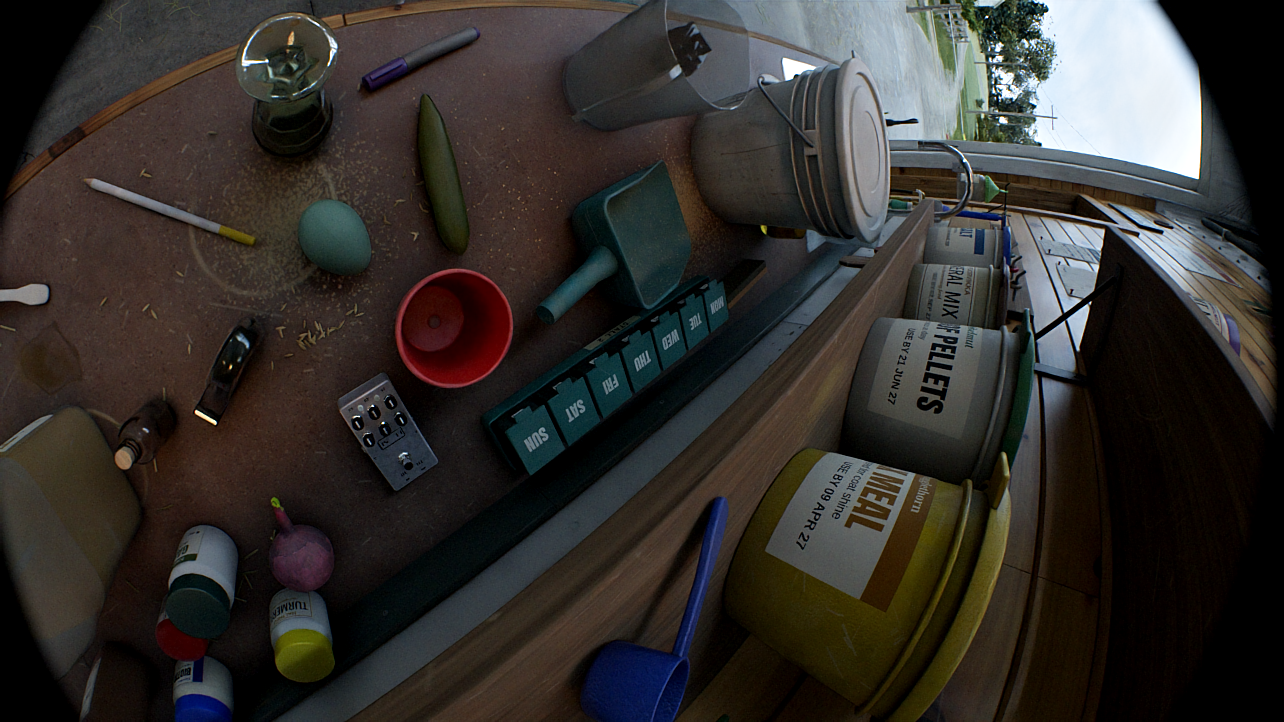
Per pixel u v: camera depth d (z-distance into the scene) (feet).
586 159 1.526
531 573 1.320
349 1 2.222
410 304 1.189
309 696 0.905
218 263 0.742
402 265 1.158
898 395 0.850
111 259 0.479
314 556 0.944
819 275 2.963
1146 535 0.457
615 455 1.722
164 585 0.671
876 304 1.000
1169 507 0.387
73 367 0.426
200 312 0.732
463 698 0.324
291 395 0.988
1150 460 0.537
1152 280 0.612
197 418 0.769
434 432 1.375
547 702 0.417
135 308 0.571
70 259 0.366
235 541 0.884
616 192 1.337
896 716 0.380
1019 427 0.599
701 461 0.569
